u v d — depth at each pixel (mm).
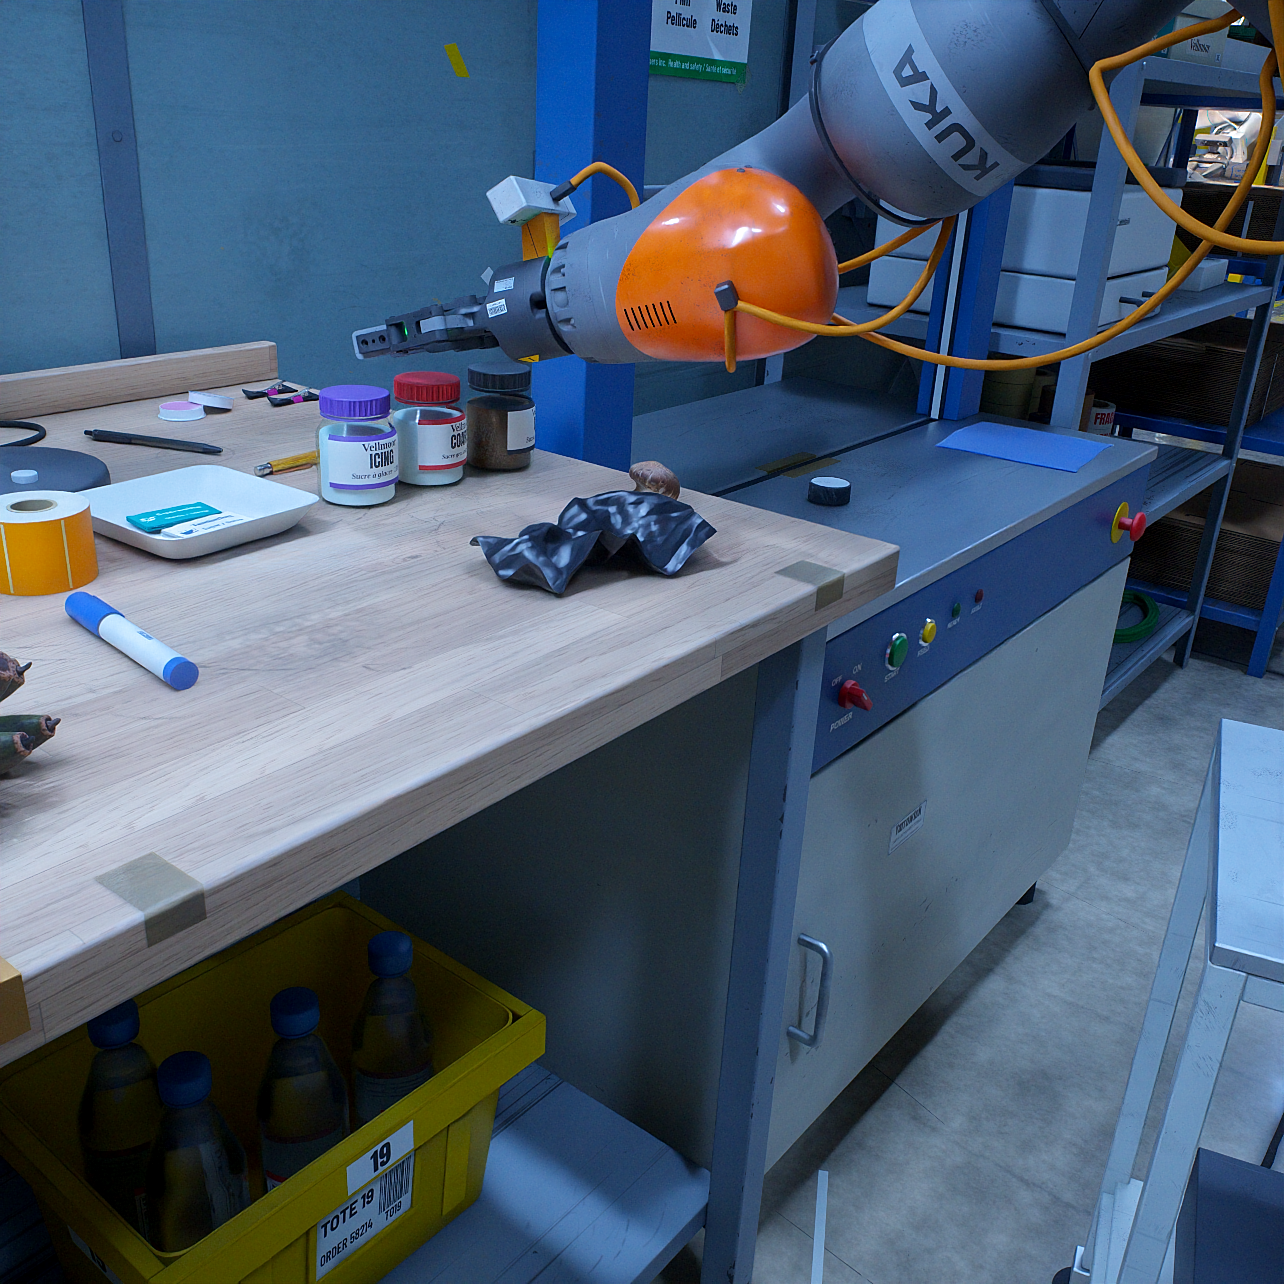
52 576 818
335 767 636
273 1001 1064
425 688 724
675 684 793
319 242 1482
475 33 1576
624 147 1174
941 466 1695
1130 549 1899
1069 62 725
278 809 597
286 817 591
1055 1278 1398
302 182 1441
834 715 1233
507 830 1458
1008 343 1988
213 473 1018
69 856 553
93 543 846
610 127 1152
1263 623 3022
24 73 1175
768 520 1045
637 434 1769
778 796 1064
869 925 1473
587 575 905
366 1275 1147
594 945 1421
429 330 932
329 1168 1012
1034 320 2006
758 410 1943
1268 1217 1143
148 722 669
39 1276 1160
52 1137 1128
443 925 1590
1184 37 702
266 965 1279
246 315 1432
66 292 1263
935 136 748
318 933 1324
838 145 803
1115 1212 1267
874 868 1434
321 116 1436
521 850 1453
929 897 1616
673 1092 1409
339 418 989
